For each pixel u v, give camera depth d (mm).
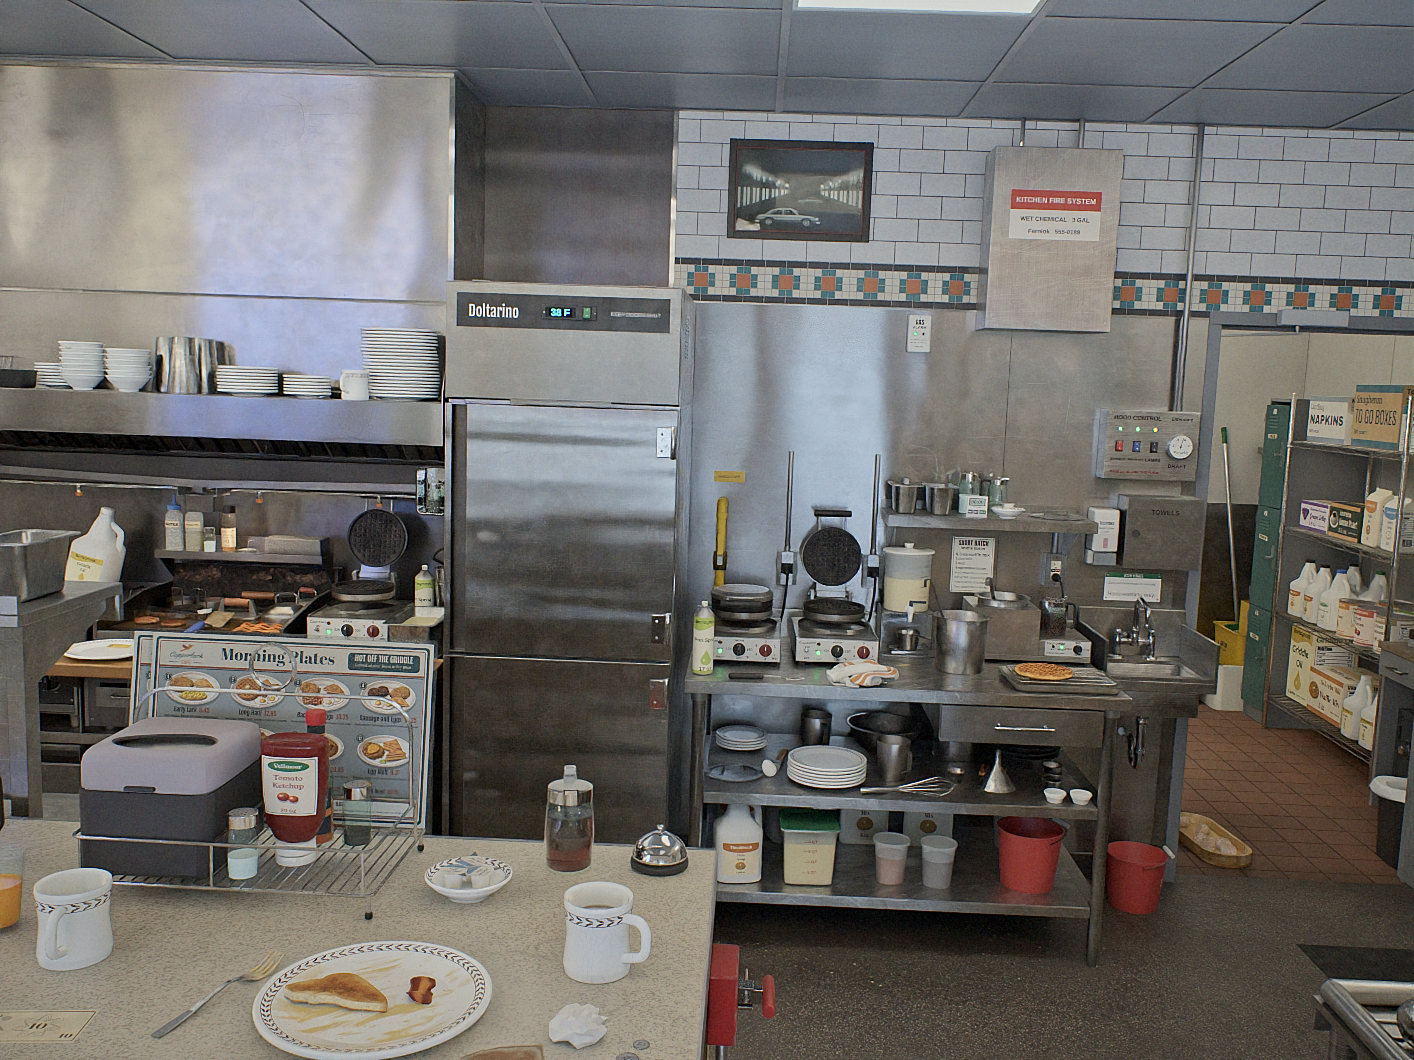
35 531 2101
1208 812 5338
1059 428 4367
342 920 1578
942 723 3747
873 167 4275
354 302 3950
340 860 1675
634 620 3704
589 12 3162
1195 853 4828
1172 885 4529
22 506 4517
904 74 3681
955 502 4406
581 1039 1292
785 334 4355
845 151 4264
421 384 3837
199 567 4443
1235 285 4287
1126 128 4235
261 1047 1279
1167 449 4263
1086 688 3743
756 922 4097
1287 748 6357
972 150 4259
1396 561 5399
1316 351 7277
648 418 3628
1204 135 4229
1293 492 6586
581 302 3590
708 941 1557
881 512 4389
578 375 3618
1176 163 4242
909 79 3749
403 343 3781
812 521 4434
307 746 1628
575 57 3619
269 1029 1272
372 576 4304
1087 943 3863
